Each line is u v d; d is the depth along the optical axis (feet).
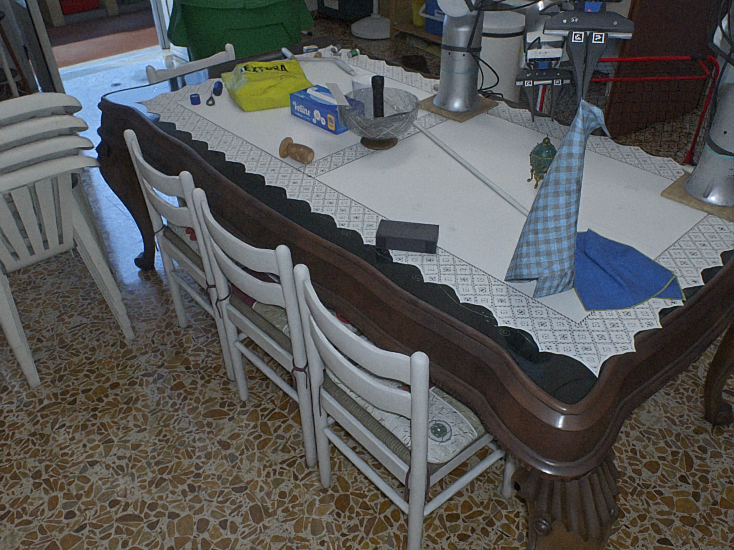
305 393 5.577
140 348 7.655
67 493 6.055
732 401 6.885
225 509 5.900
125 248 9.380
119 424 6.721
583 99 3.435
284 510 5.885
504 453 5.315
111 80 15.084
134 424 6.719
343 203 5.275
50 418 6.797
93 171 11.357
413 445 4.221
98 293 8.524
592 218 5.048
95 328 7.956
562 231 3.740
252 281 5.084
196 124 6.602
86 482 6.151
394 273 4.495
